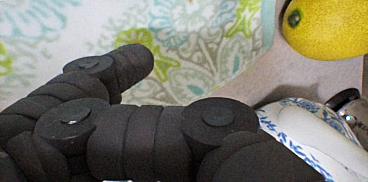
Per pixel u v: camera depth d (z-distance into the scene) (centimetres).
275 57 28.1
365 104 40.2
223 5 15.6
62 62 13.2
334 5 18.9
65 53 13.0
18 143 5.4
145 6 13.5
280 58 28.6
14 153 5.3
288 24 21.4
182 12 14.9
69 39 12.6
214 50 18.0
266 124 27.6
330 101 40.6
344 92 40.6
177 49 16.6
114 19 13.1
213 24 16.6
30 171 5.3
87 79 7.8
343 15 18.8
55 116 6.0
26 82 12.8
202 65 17.7
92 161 5.5
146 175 5.4
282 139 26.1
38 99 6.6
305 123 23.8
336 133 22.3
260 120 28.4
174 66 17.1
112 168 5.5
